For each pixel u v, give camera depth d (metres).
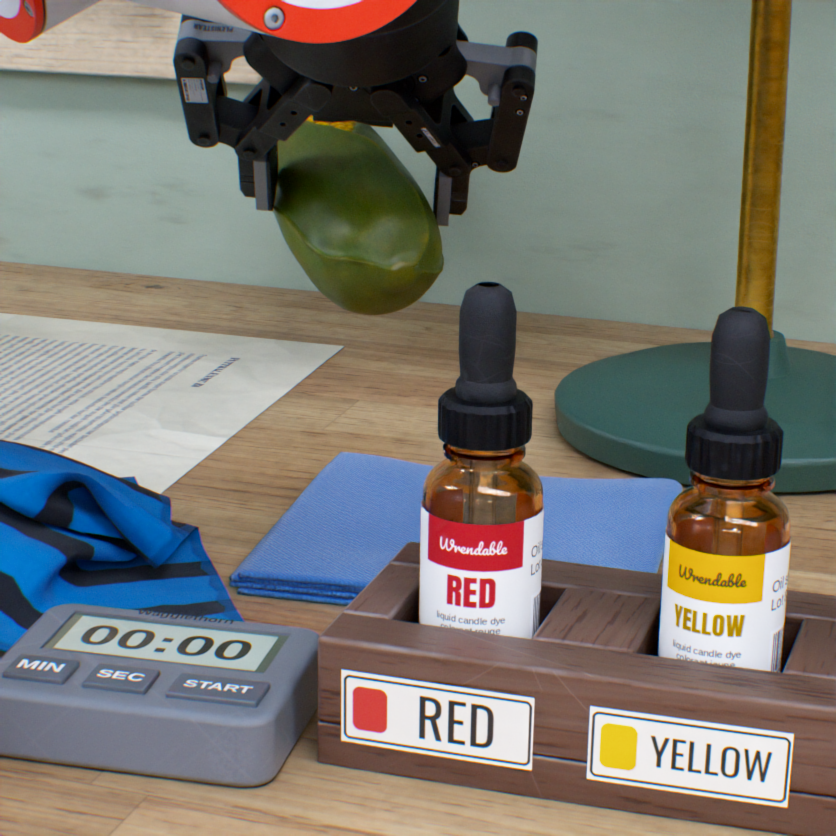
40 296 0.988
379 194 0.842
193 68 0.789
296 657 0.553
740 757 0.505
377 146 0.865
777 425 0.520
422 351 0.915
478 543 0.532
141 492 0.679
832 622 0.546
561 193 0.969
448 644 0.525
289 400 0.840
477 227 0.985
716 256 0.958
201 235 1.024
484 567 0.534
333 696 0.531
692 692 0.504
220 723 0.517
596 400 0.790
